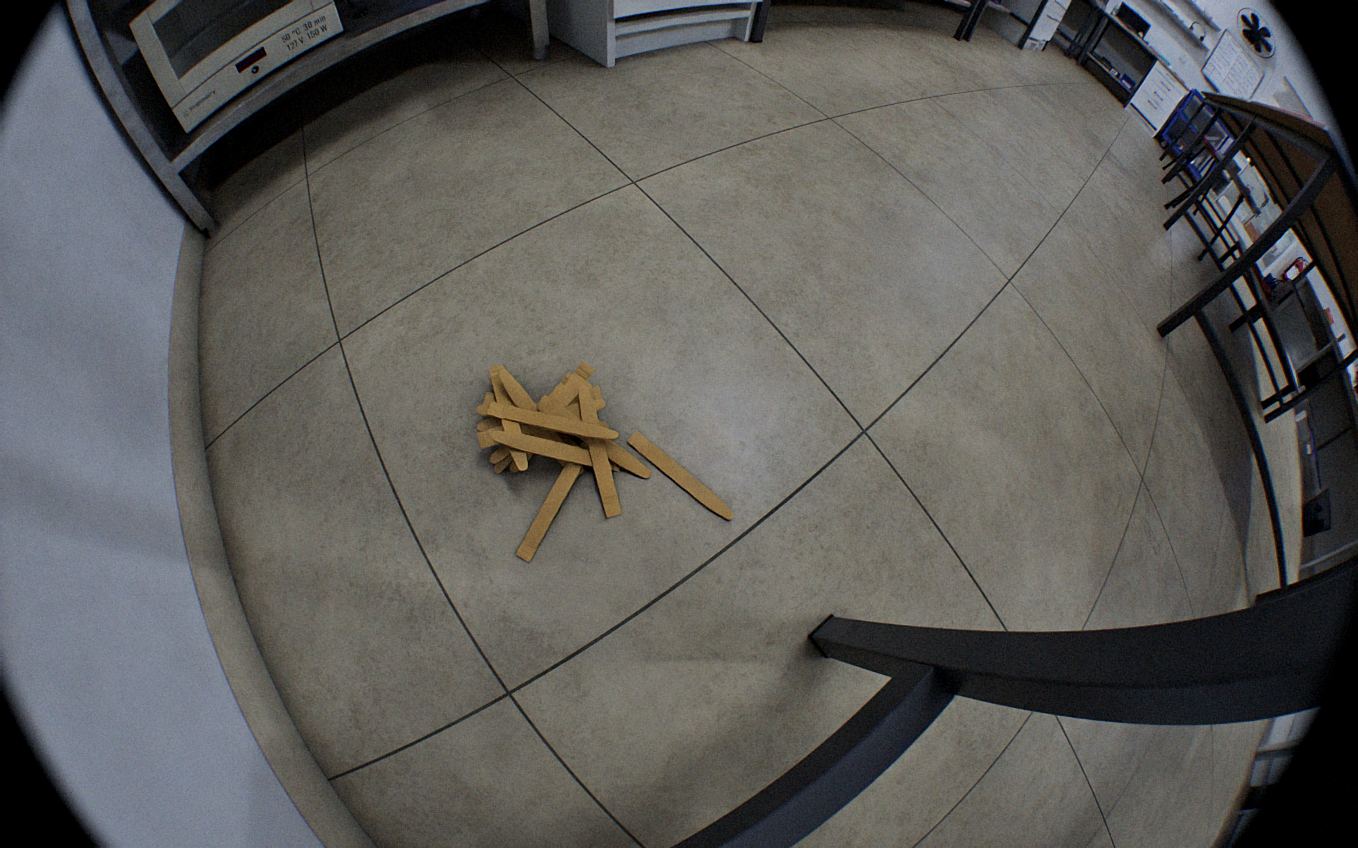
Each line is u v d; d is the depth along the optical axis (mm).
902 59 939
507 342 470
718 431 447
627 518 407
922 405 477
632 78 715
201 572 275
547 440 394
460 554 379
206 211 478
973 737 318
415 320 474
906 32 1095
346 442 409
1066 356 537
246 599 320
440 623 350
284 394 423
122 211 258
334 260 506
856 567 399
